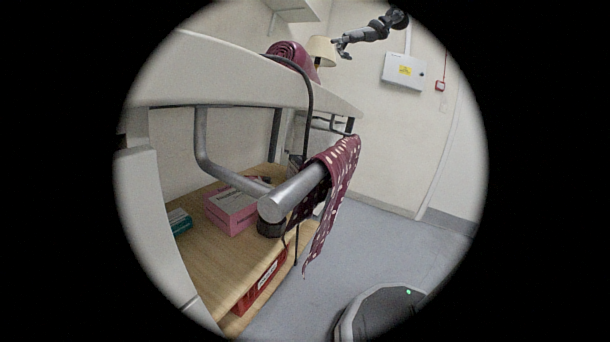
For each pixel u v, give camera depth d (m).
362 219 1.493
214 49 0.069
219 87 0.083
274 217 0.085
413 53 1.191
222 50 0.073
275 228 0.552
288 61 0.149
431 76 1.185
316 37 0.747
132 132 0.074
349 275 0.893
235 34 0.633
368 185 1.740
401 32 1.165
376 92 1.467
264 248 0.520
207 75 0.073
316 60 0.835
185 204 0.617
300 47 0.248
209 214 0.567
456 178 1.303
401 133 1.469
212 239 0.497
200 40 0.059
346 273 0.907
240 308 0.454
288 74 0.139
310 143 1.302
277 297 0.700
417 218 1.566
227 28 0.577
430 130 1.334
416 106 1.338
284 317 0.600
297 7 0.687
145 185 0.077
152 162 0.079
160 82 0.052
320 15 1.229
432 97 1.241
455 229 1.387
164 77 0.052
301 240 1.000
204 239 0.486
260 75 0.109
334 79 1.598
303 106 0.189
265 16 0.727
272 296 0.701
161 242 0.093
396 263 1.000
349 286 0.815
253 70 0.101
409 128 1.423
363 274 0.905
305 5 0.655
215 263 0.415
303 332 0.535
